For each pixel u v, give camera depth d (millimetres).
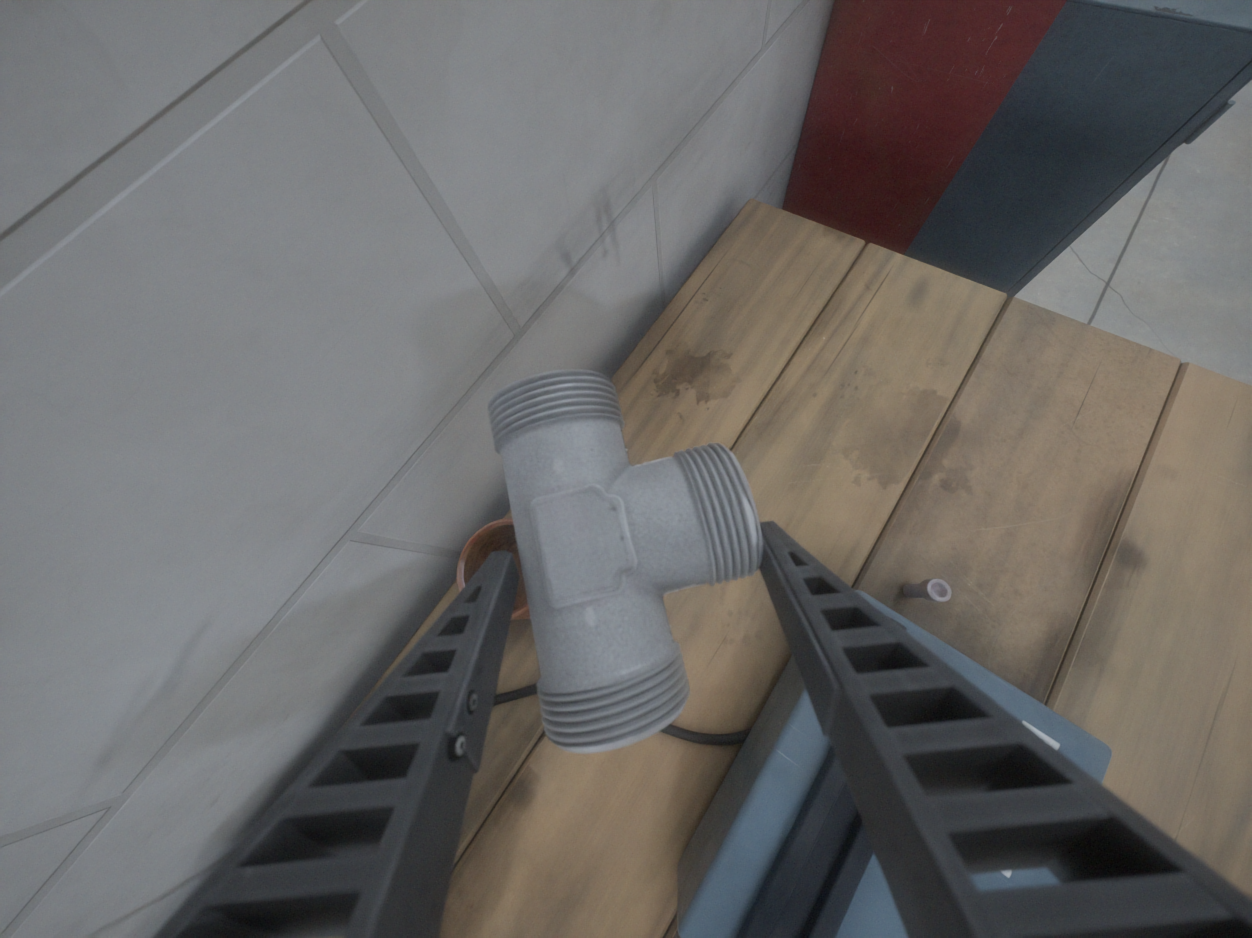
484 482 413
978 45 454
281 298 190
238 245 168
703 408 451
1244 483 365
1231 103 531
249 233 169
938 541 379
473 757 71
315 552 283
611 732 83
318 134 171
